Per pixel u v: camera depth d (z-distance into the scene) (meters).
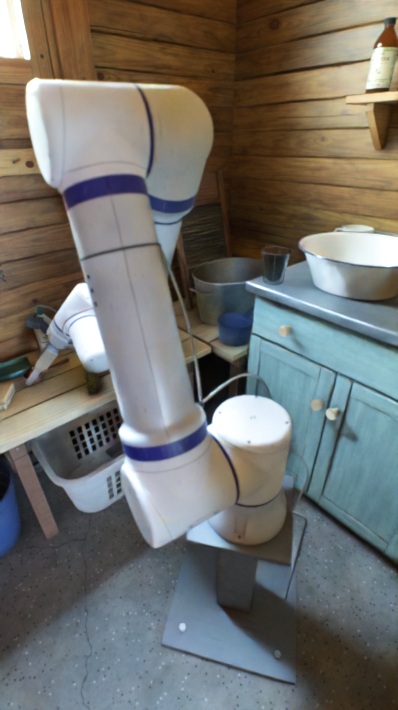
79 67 1.081
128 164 0.499
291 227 1.525
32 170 1.108
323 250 1.140
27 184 1.133
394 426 0.903
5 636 0.993
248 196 1.639
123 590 1.093
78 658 0.948
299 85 1.280
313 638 0.976
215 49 1.367
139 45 1.183
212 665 0.931
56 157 0.466
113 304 0.525
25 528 1.276
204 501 0.603
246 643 0.960
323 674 0.908
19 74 1.007
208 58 1.362
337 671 0.913
